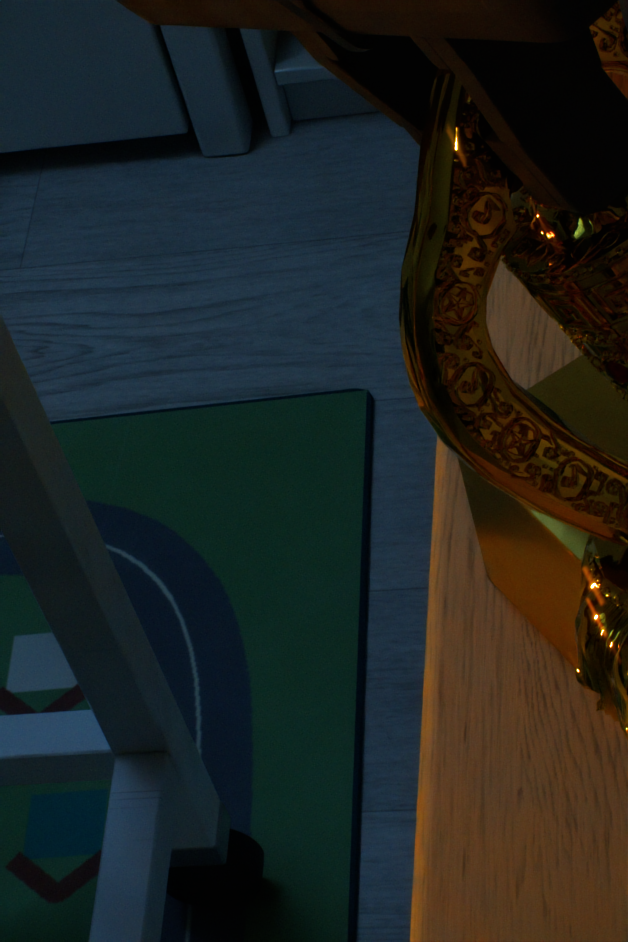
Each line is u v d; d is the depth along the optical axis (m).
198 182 2.059
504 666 0.572
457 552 0.599
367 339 1.890
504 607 0.584
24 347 1.967
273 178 2.042
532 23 0.279
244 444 1.835
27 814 1.646
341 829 1.585
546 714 0.561
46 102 2.040
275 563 1.749
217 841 1.492
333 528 1.759
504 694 0.567
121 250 2.022
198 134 2.054
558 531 0.523
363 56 0.396
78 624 1.305
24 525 1.237
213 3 0.391
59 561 1.260
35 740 1.427
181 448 1.846
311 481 1.795
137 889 1.342
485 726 0.562
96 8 1.953
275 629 1.708
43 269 2.026
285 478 1.802
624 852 0.532
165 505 1.810
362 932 1.537
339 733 1.636
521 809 0.545
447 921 0.530
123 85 2.018
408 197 1.990
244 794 1.619
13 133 2.071
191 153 2.086
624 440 0.537
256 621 1.717
